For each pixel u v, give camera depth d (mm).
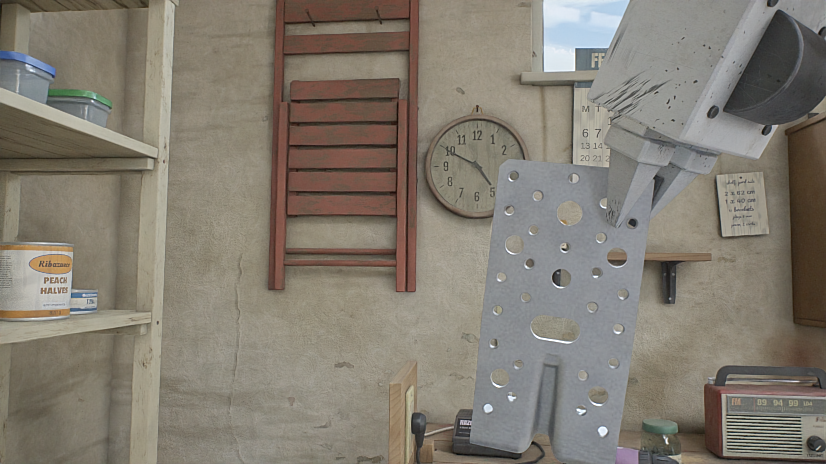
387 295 1499
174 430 1538
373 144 1498
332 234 1526
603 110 1456
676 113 268
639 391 1414
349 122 1541
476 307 1471
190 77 1600
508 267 349
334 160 1504
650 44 279
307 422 1500
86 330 923
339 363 1501
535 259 345
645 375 1415
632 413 1412
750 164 1421
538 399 352
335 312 1511
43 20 1318
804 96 266
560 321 1446
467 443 1190
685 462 1168
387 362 1487
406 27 1541
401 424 955
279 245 1495
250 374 1525
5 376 1158
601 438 337
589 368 338
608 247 334
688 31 265
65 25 1388
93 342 1493
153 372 1111
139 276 1116
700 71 260
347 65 1552
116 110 1584
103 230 1531
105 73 1537
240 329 1536
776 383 1381
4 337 763
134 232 1588
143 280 1114
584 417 339
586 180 336
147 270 1115
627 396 1416
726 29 252
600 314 336
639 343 1422
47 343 1333
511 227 348
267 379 1519
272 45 1580
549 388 352
